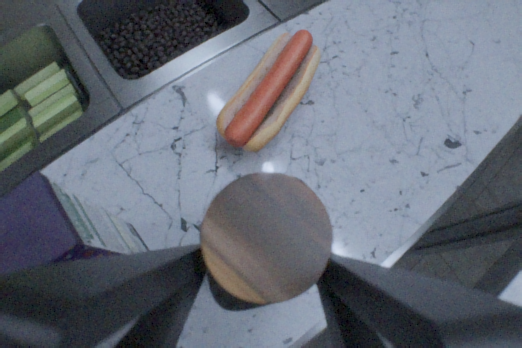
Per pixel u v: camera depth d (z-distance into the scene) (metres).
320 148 0.274
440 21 0.338
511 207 0.393
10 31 0.291
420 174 0.274
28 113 0.329
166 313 0.086
